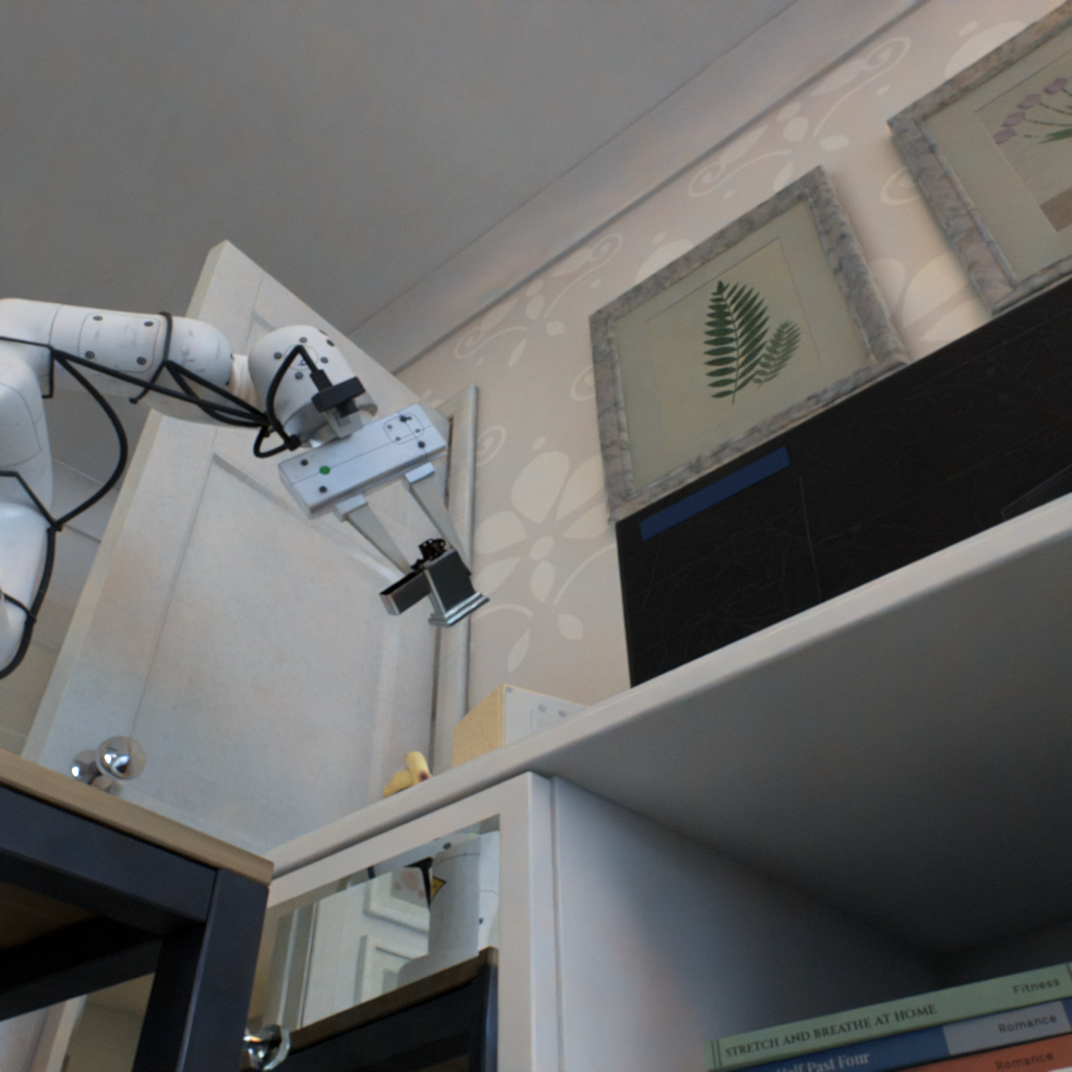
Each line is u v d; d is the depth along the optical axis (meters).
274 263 2.228
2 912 0.625
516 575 1.621
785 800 0.695
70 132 2.016
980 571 0.528
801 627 0.578
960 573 0.533
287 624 1.415
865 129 1.678
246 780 1.237
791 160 1.767
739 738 0.638
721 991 0.668
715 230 1.799
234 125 2.009
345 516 0.983
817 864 0.764
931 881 0.786
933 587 0.539
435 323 2.286
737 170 1.862
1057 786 0.685
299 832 1.265
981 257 1.317
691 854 0.723
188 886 0.566
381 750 1.440
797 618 0.589
